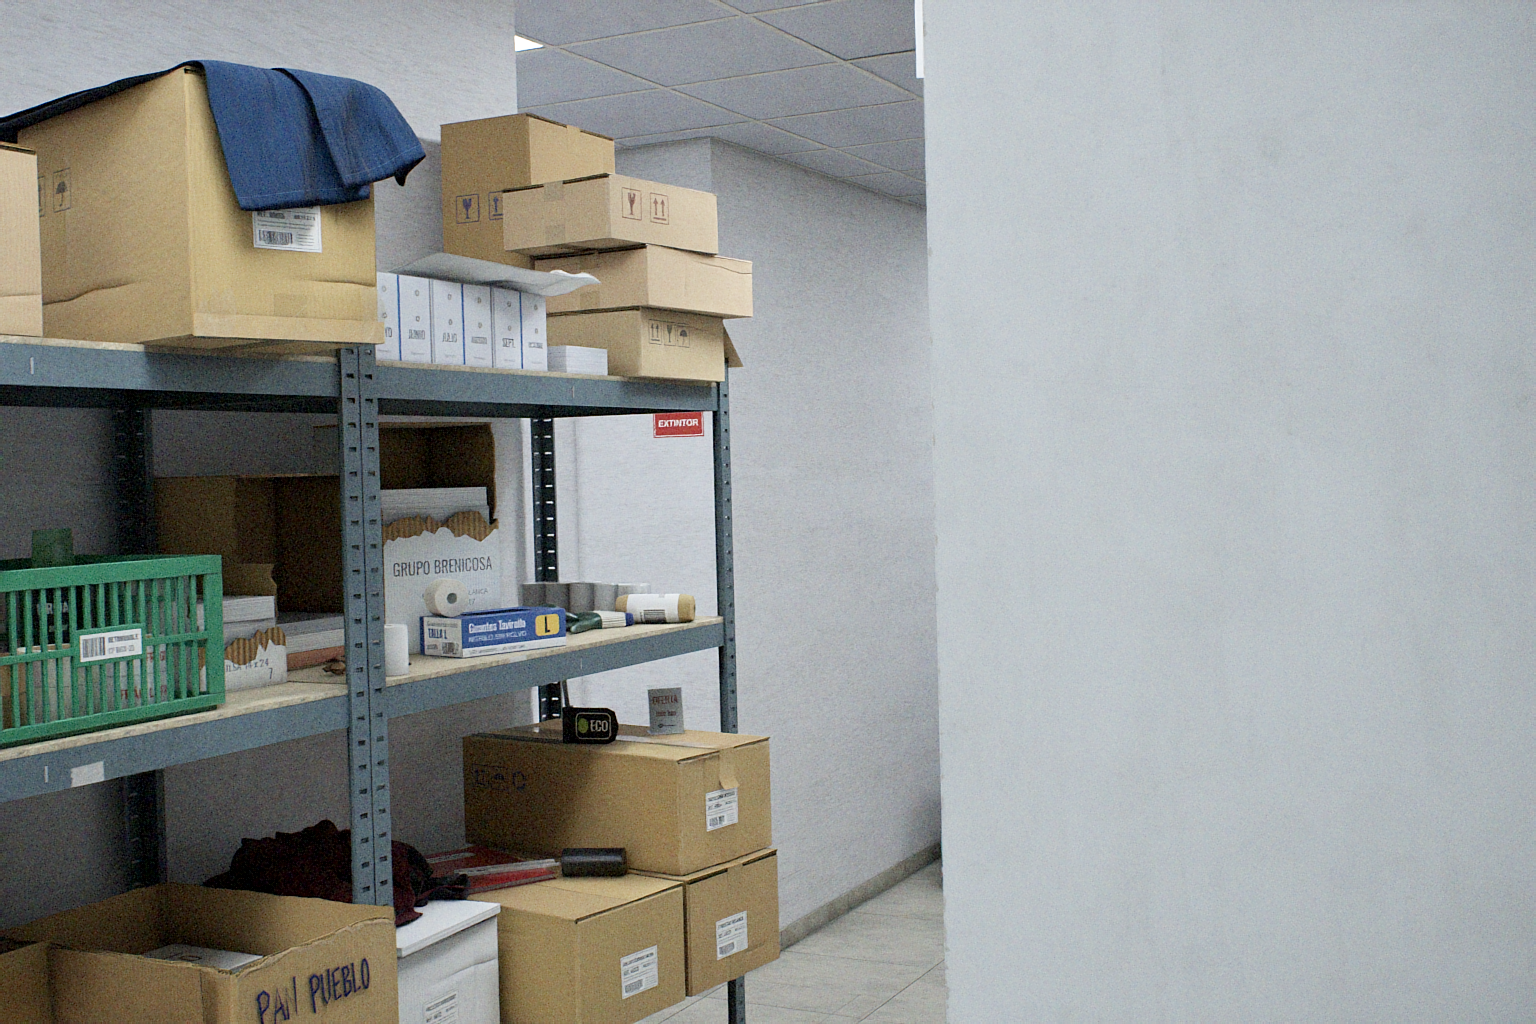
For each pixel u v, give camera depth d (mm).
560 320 3427
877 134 6019
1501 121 777
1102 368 866
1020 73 881
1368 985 816
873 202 7257
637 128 5803
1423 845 802
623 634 3369
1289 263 822
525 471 3954
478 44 3816
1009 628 893
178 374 2326
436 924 2892
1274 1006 836
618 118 5630
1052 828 885
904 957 6245
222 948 2697
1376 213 803
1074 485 874
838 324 6925
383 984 2508
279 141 2218
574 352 3204
